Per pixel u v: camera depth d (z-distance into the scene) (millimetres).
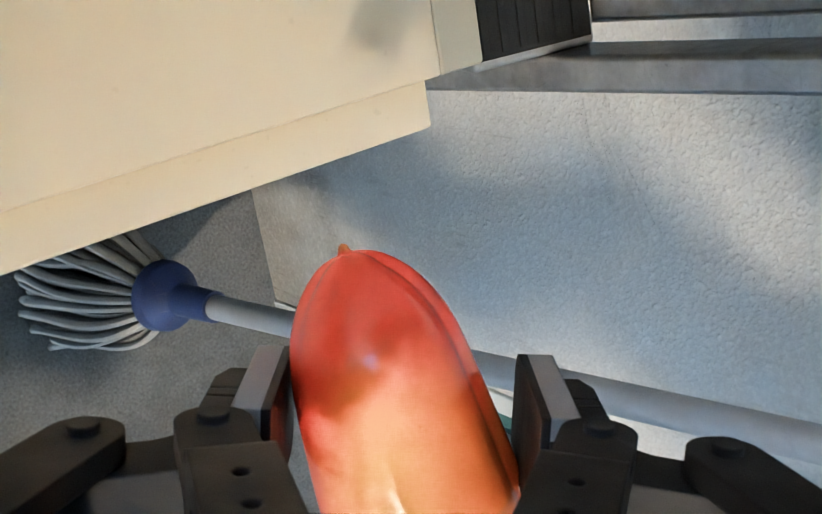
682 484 151
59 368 1169
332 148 311
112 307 979
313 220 1183
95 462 141
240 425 153
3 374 1130
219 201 1258
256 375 178
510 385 704
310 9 282
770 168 669
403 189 1015
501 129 867
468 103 890
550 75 579
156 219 280
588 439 153
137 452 154
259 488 122
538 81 586
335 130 311
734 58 504
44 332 1092
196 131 267
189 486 128
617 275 817
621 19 587
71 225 265
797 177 656
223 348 1301
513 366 704
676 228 751
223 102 270
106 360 1203
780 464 147
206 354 1287
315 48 285
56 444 144
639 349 826
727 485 140
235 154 291
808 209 657
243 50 271
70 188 249
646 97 731
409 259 1050
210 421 152
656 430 843
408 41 305
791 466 742
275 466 128
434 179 968
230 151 290
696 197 726
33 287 1046
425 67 310
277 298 1332
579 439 153
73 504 145
